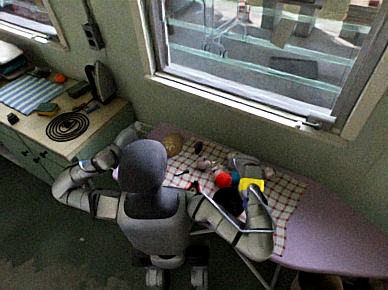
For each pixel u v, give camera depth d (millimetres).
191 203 715
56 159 1364
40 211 1964
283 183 1037
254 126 1079
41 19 2155
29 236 1836
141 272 1657
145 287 1599
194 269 1281
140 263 1026
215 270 1653
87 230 1854
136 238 766
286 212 952
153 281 1260
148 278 1272
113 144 791
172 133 1198
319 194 1001
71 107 1377
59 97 1437
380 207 1027
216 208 692
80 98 1426
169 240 777
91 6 1099
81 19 1184
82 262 1708
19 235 1843
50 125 1289
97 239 1808
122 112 1373
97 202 736
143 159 572
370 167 928
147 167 567
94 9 1099
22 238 1828
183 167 1104
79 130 1260
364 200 1045
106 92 1330
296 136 1002
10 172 2217
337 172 1018
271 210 961
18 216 1941
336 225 917
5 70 1493
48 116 1334
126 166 569
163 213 688
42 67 1601
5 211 1972
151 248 839
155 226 707
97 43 1182
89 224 1884
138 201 689
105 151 775
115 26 1103
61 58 1498
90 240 1805
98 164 767
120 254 1736
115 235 1824
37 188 2102
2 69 1487
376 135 834
